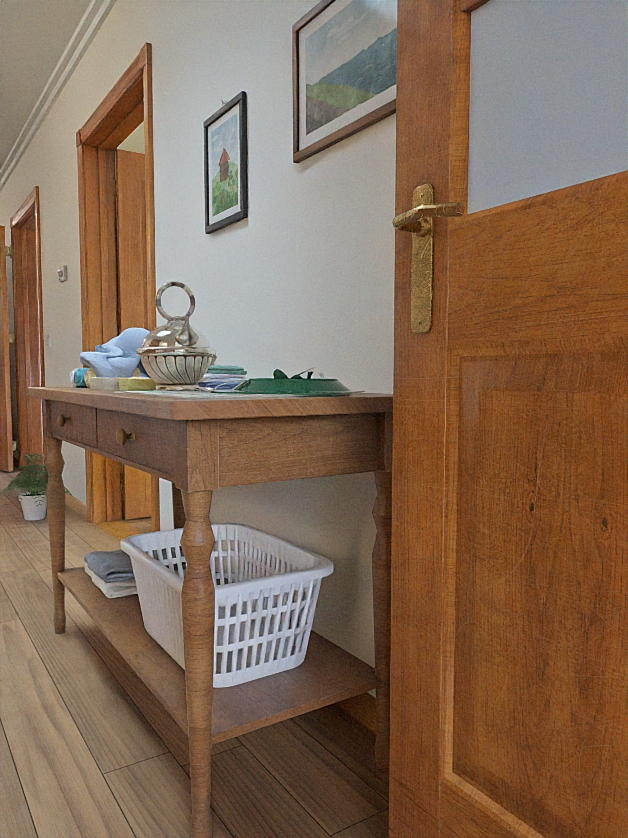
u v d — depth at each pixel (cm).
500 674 84.3
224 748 141.5
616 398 69.2
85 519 364.6
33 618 216.6
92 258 346.0
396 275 97.7
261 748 141.5
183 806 122.5
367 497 148.2
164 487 259.9
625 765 70.1
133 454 130.3
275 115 175.5
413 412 95.8
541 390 77.2
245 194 190.1
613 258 68.5
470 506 87.9
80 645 195.1
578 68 72.9
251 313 191.7
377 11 136.8
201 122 215.8
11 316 563.1
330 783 129.4
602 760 72.4
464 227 85.9
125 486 358.9
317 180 159.9
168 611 136.9
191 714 108.2
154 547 162.5
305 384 123.1
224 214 202.1
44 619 215.8
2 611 223.0
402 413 97.8
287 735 146.6
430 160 90.7
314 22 156.4
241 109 188.1
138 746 142.2
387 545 128.4
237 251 197.7
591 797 73.8
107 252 349.0
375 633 131.2
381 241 140.3
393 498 100.4
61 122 380.5
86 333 347.5
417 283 93.2
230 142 196.5
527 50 78.4
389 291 138.7
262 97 181.0
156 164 252.6
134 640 150.3
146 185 257.8
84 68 333.8
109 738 145.3
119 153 345.6
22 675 175.6
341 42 147.8
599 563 71.7
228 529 172.5
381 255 140.5
